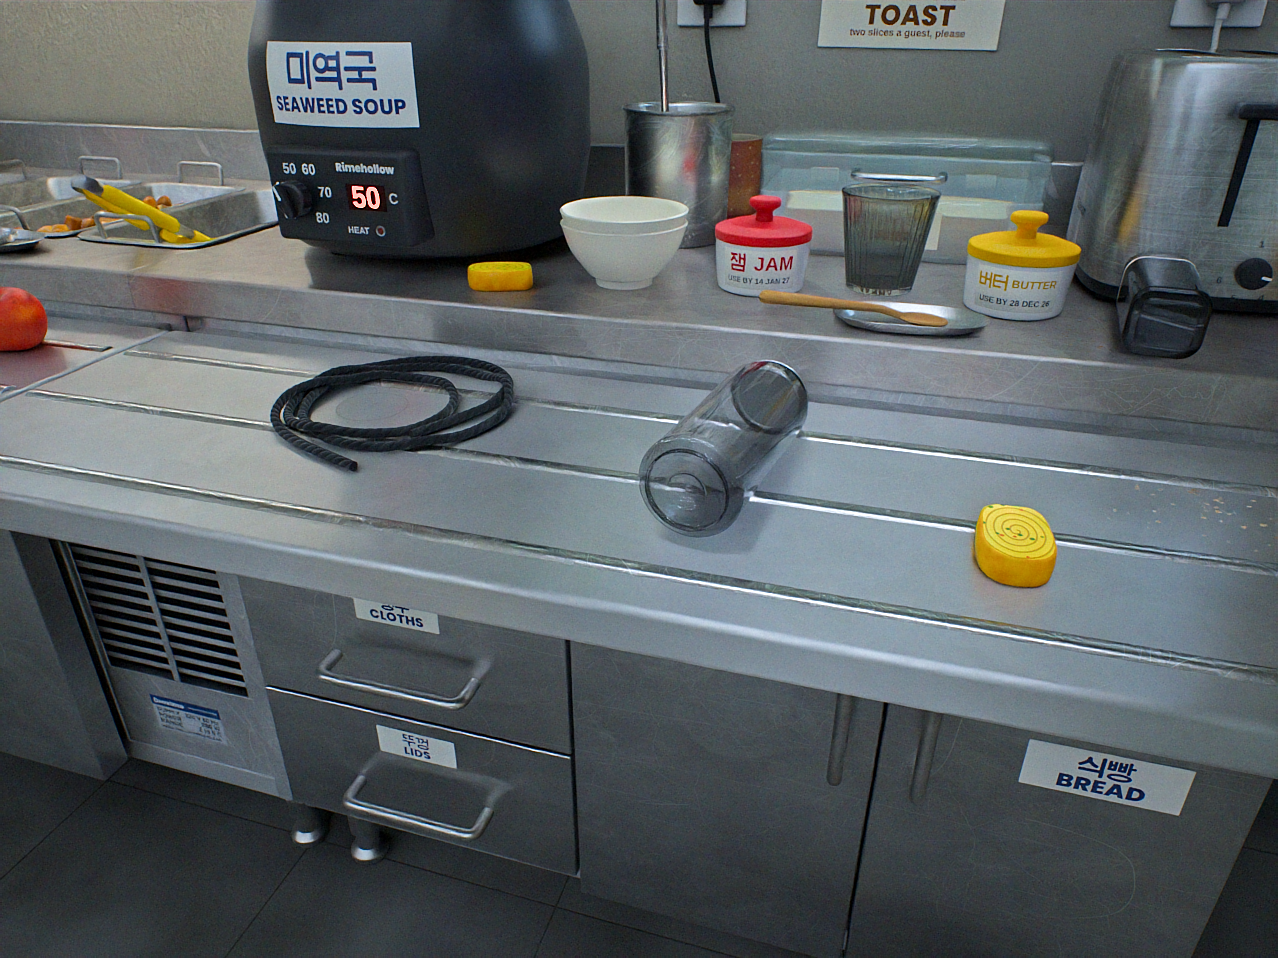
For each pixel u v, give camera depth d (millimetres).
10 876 1297
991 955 950
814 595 481
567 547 530
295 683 1094
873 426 685
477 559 518
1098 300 803
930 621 462
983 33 1042
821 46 1098
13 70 1468
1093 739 425
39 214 1177
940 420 695
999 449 648
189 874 1300
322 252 968
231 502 576
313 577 536
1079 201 905
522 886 1282
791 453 643
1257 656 439
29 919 1236
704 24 1104
